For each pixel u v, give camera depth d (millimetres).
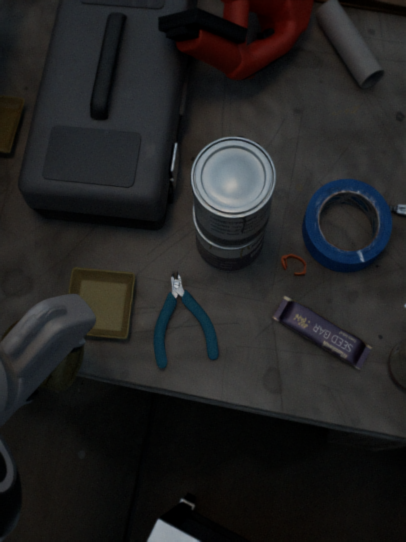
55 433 1699
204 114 946
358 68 921
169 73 841
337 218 896
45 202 835
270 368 846
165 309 859
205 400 859
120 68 846
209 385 843
